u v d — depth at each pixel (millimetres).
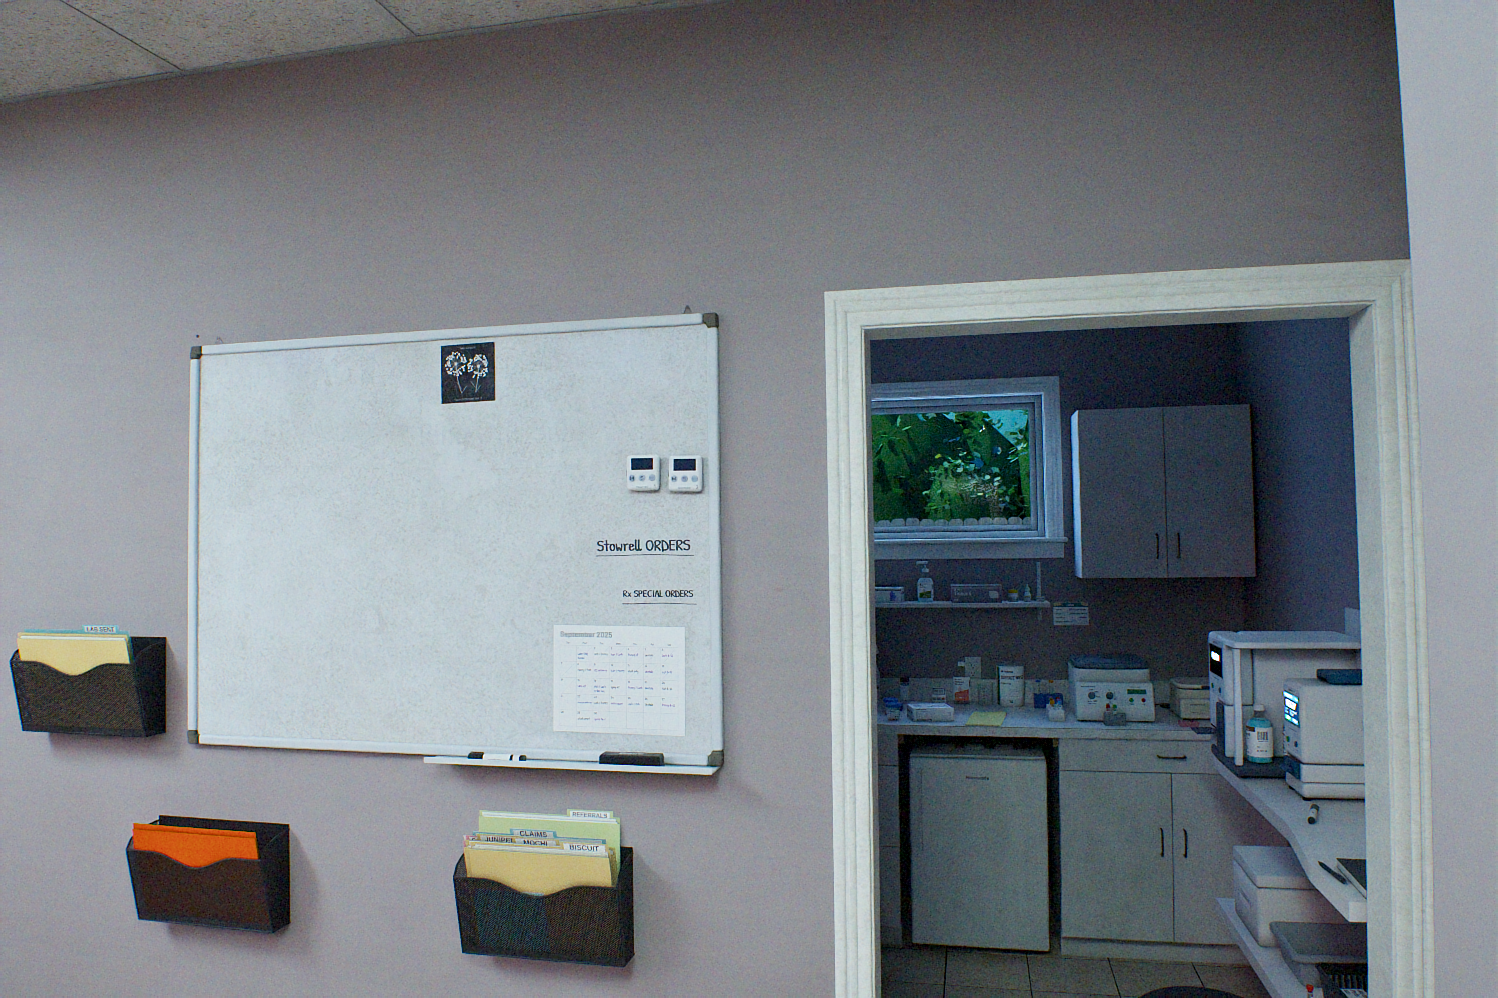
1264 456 3977
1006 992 3644
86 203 2398
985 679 4537
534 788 2098
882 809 4054
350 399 2210
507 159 2168
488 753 2100
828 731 1976
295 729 2207
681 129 2089
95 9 2045
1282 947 2650
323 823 2197
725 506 2037
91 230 2392
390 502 2180
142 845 2181
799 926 1973
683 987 2016
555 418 2108
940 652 4600
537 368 2121
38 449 2398
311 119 2275
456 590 2139
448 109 2203
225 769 2254
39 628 2377
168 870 2179
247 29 2152
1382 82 1812
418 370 2178
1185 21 1889
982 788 3972
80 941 2320
